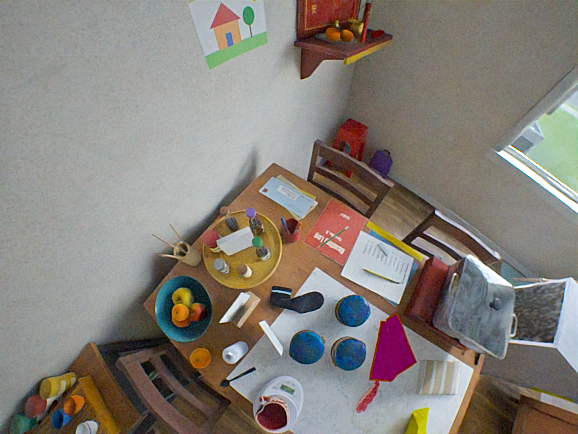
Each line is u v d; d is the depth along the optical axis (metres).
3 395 0.279
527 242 1.153
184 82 0.442
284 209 0.875
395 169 1.784
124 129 0.380
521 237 1.176
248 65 0.579
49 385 0.364
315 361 0.544
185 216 0.780
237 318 0.659
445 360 0.552
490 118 0.862
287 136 1.117
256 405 0.482
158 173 0.553
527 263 1.257
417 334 0.614
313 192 0.914
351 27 0.672
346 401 0.518
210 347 0.612
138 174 0.488
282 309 0.686
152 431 0.859
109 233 0.483
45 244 0.313
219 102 0.593
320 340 0.575
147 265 0.705
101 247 0.473
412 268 0.732
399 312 0.661
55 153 0.265
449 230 0.707
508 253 1.371
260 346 0.621
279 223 0.844
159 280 0.820
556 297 0.565
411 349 0.588
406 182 1.789
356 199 1.774
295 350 0.558
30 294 0.307
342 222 0.838
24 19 0.131
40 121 0.217
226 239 0.648
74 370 0.472
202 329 0.608
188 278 0.664
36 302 0.326
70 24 0.178
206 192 0.819
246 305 0.682
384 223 1.660
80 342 0.506
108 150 0.371
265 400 0.459
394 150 1.629
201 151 0.665
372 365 0.573
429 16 0.693
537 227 1.018
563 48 0.417
